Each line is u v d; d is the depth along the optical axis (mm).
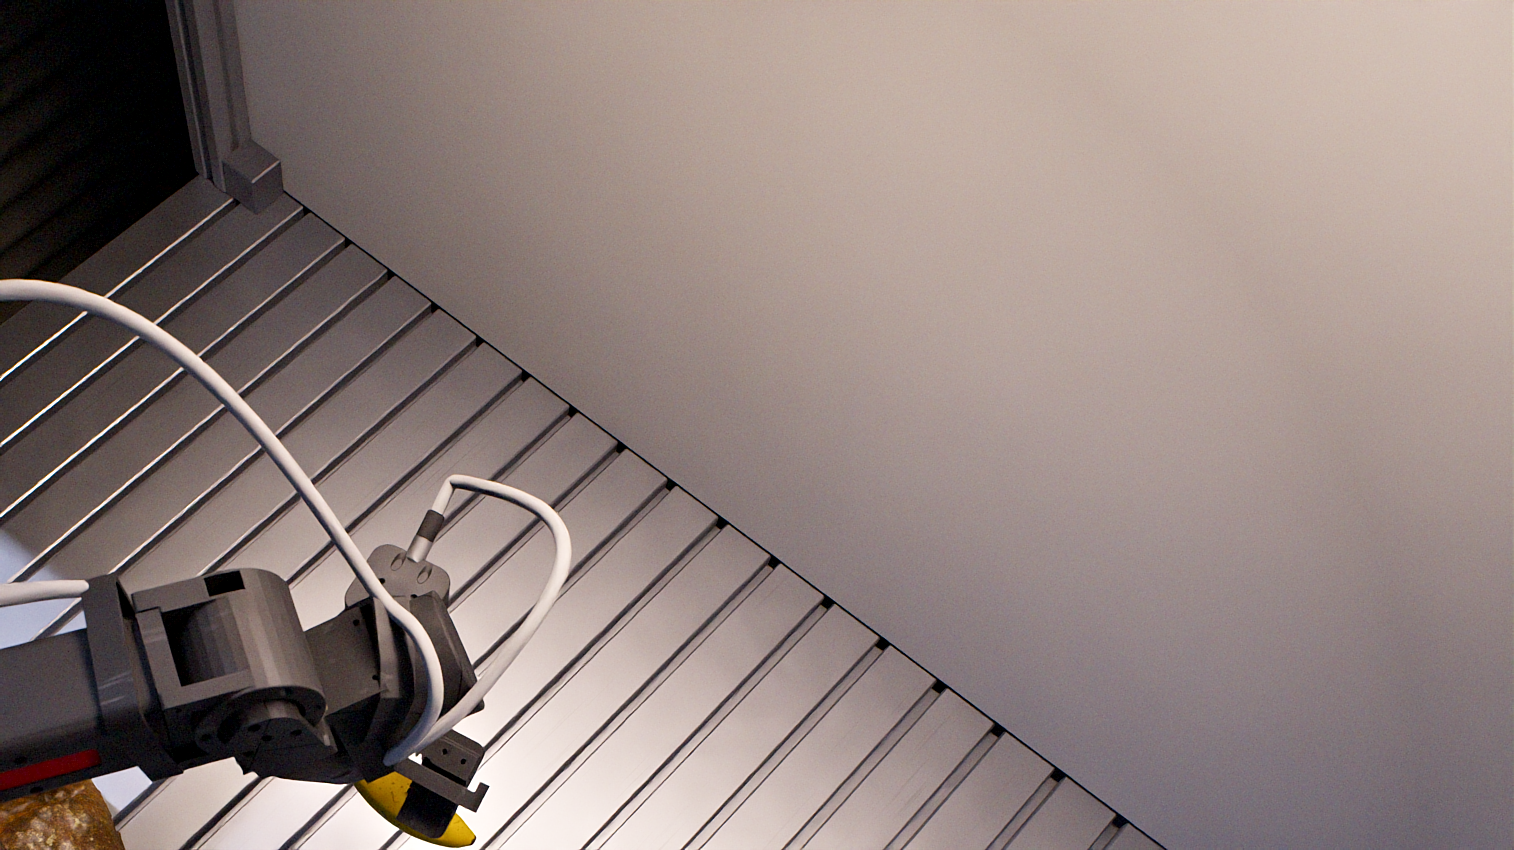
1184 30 558
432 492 1045
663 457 1032
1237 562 721
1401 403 600
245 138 1134
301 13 974
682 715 970
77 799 885
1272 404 645
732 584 1010
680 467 1025
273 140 1118
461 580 1015
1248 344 633
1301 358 619
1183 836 904
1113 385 701
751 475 970
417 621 574
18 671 534
